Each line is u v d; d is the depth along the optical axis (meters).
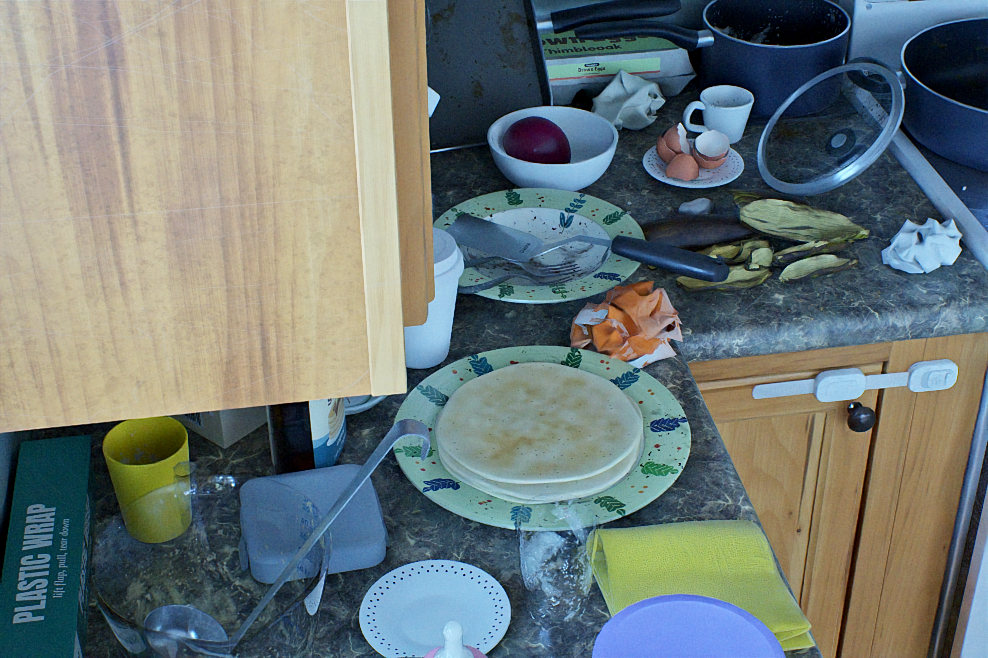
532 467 1.354
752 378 1.657
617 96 1.942
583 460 1.361
